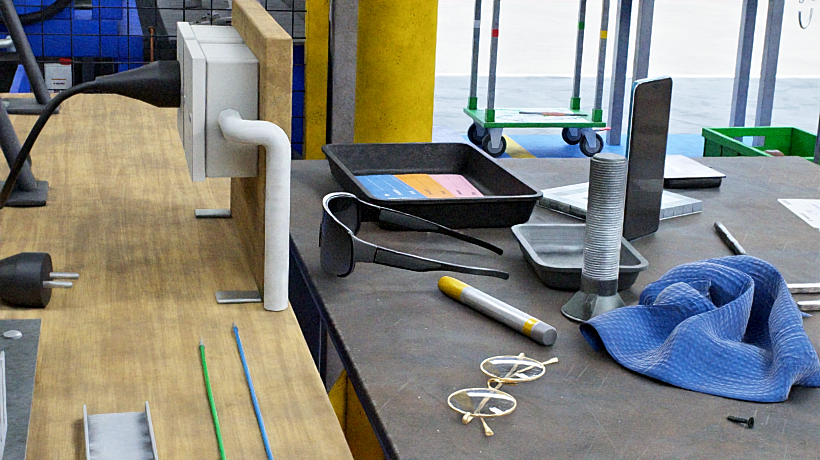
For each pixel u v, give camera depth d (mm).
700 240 1360
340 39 2567
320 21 2555
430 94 2402
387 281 1188
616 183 1083
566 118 5486
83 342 847
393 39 2337
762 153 4028
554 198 1451
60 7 2715
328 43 2615
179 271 993
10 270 891
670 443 885
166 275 983
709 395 967
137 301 925
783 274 1259
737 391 972
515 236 1258
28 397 706
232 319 898
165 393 774
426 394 946
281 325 891
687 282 1090
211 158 929
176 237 1077
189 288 956
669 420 921
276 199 895
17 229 1080
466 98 6692
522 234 1288
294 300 1584
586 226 1103
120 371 803
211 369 812
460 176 1562
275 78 893
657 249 1322
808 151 4366
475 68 5559
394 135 2381
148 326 879
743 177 1639
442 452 856
